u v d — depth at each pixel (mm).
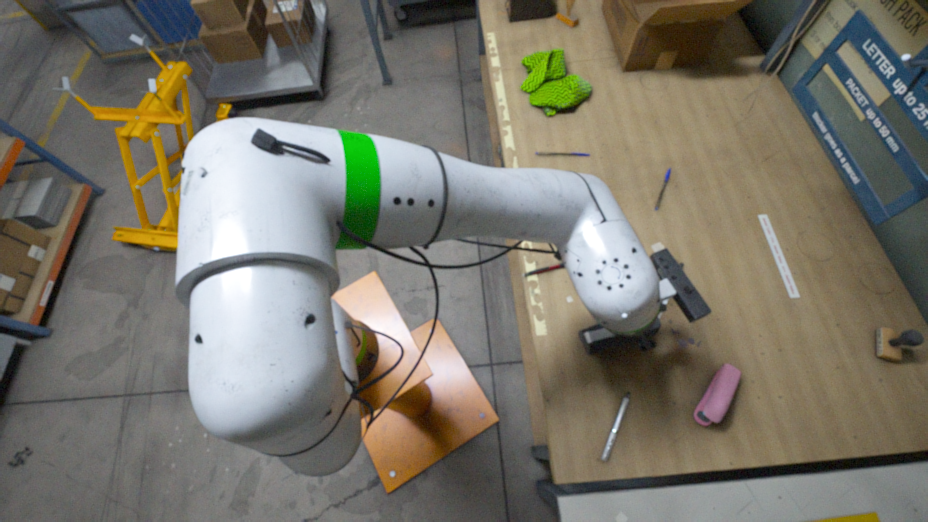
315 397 271
